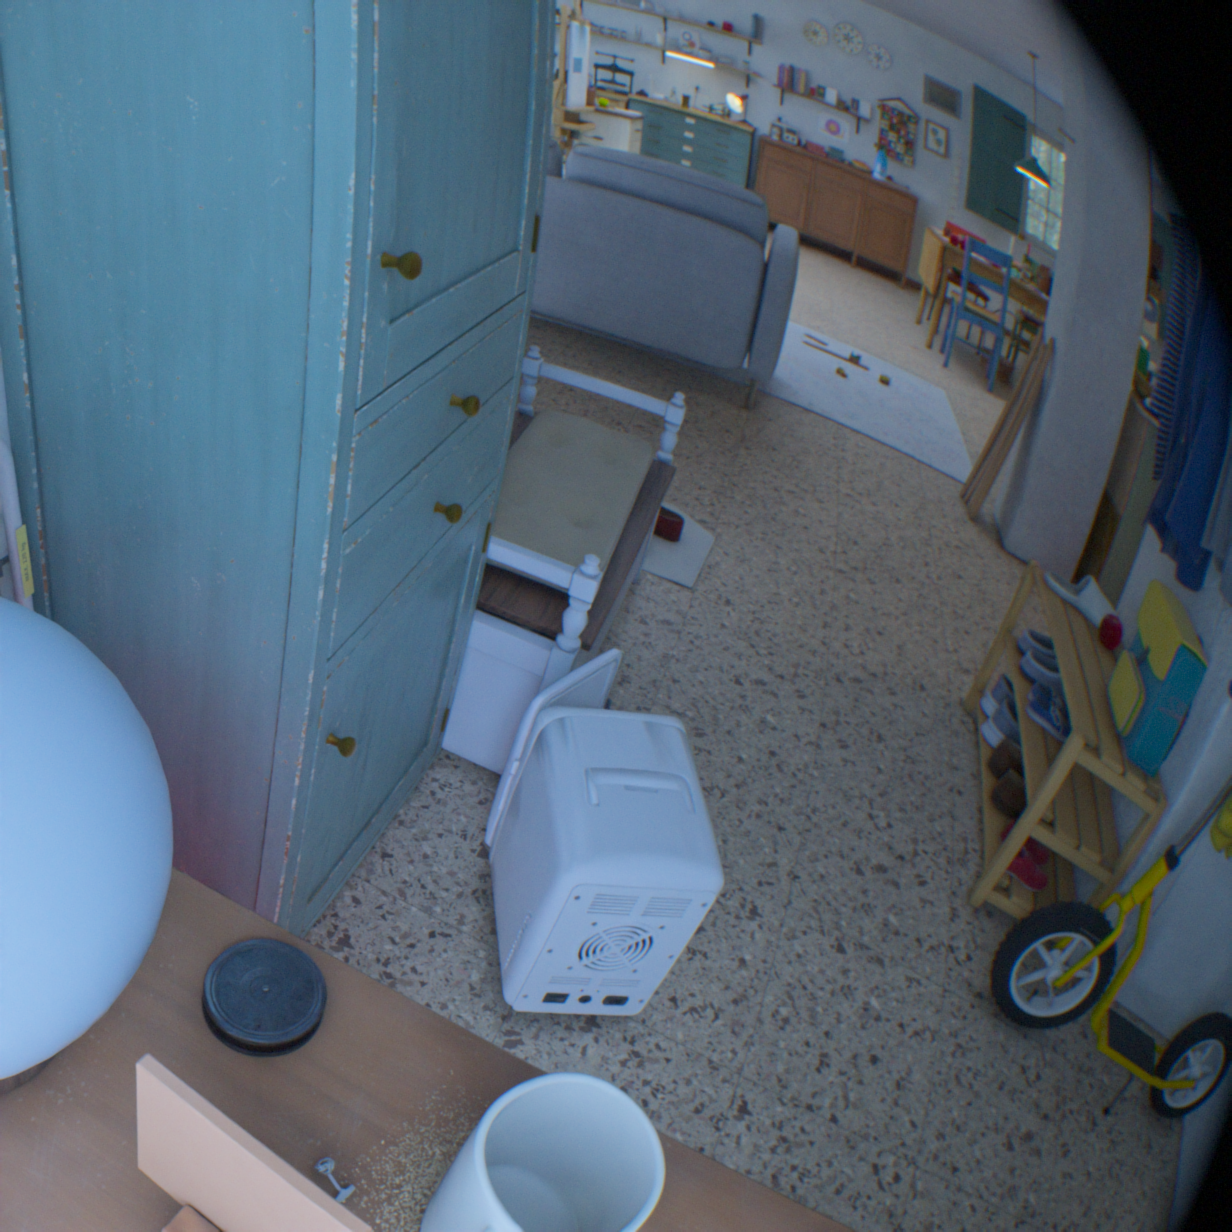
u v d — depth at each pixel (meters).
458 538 1.192
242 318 0.764
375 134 0.618
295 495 0.837
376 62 0.578
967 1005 1.143
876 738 1.659
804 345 3.607
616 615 2.035
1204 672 0.743
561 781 1.185
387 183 0.661
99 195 0.779
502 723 1.601
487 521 1.288
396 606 1.079
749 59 5.185
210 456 0.876
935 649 1.867
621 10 5.704
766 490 2.485
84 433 0.966
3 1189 0.502
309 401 0.761
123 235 0.790
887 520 2.358
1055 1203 0.786
